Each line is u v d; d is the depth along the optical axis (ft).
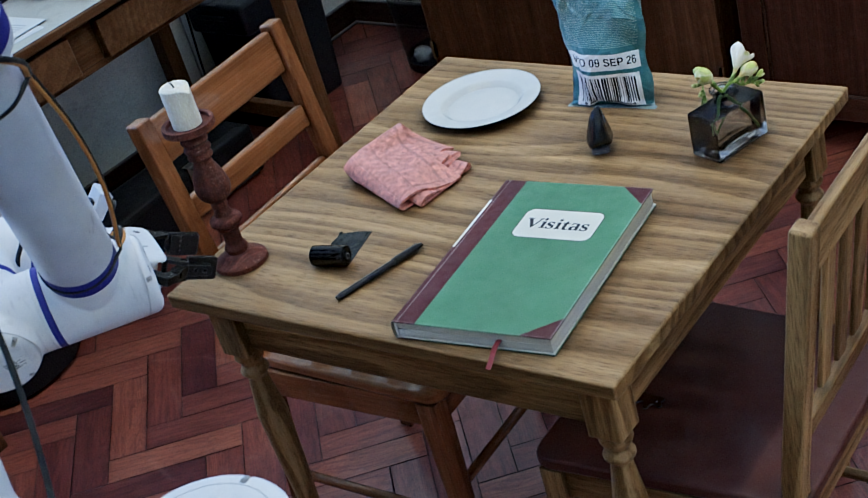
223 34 13.007
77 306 5.457
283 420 7.158
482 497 8.804
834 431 6.409
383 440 9.451
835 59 10.642
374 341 6.084
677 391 6.858
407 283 6.354
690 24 11.260
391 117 7.705
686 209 6.369
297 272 6.622
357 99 13.698
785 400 5.758
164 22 10.658
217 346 10.762
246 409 10.043
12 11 10.333
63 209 4.950
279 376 7.810
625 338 5.702
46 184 4.802
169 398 10.348
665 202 6.452
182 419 10.105
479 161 7.113
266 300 6.483
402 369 6.356
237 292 6.590
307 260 6.690
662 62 11.635
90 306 5.464
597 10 6.975
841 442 6.350
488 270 6.133
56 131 12.445
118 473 9.756
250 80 7.780
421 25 14.191
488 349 5.832
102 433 10.169
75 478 9.812
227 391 10.267
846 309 6.015
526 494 8.742
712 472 6.359
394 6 13.881
